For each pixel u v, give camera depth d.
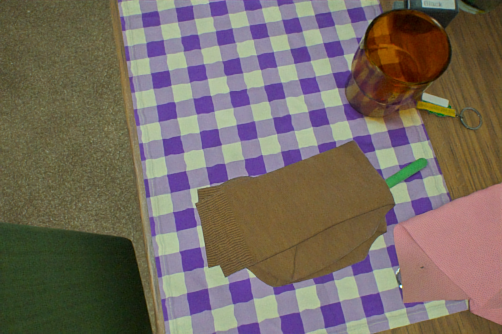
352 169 0.377
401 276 0.354
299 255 0.352
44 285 0.285
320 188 0.370
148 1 0.432
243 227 0.359
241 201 0.365
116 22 0.426
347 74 0.417
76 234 0.360
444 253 0.359
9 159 1.133
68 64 1.224
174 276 0.353
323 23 0.433
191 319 0.344
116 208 1.105
